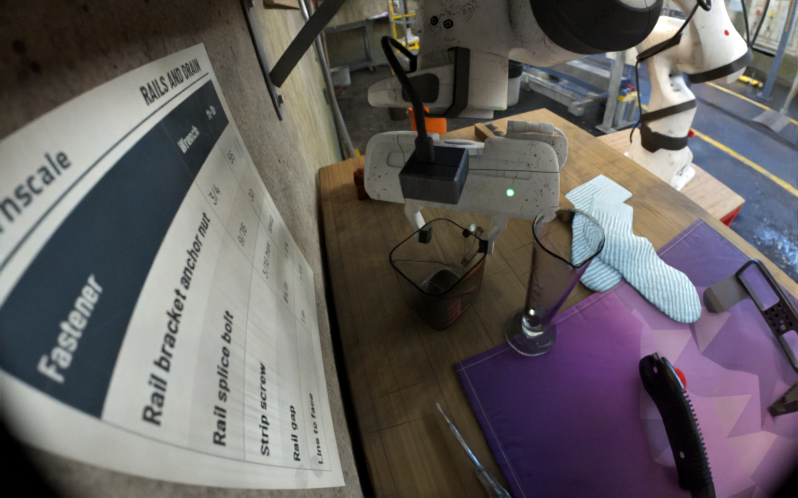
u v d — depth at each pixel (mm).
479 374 239
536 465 165
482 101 230
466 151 211
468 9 212
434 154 206
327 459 145
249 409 101
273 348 152
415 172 197
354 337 287
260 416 106
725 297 217
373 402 229
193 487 51
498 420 201
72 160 54
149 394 56
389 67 4744
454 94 219
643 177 429
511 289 311
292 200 334
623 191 404
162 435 52
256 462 84
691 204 359
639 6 134
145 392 55
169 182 104
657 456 141
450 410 216
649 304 255
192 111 138
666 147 527
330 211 466
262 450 93
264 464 88
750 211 1247
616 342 234
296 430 130
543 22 182
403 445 195
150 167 93
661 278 269
